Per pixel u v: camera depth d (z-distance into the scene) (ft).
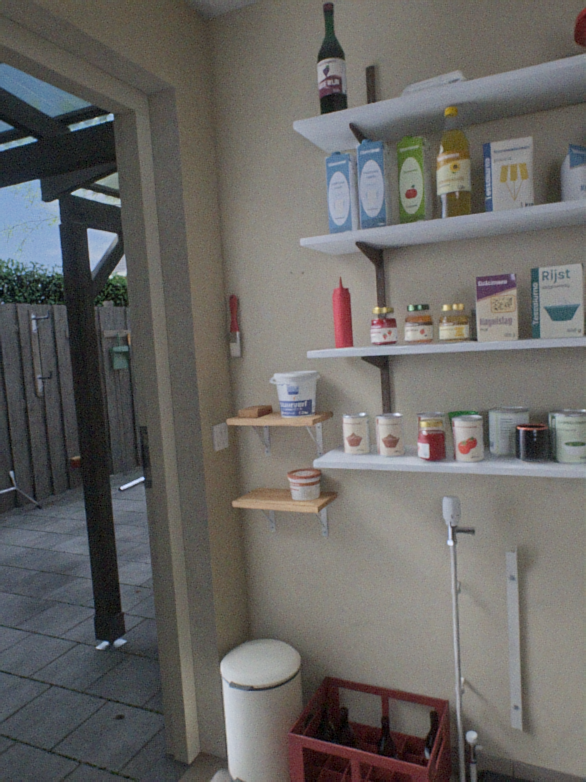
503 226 4.753
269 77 5.949
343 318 5.431
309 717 6.518
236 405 6.516
